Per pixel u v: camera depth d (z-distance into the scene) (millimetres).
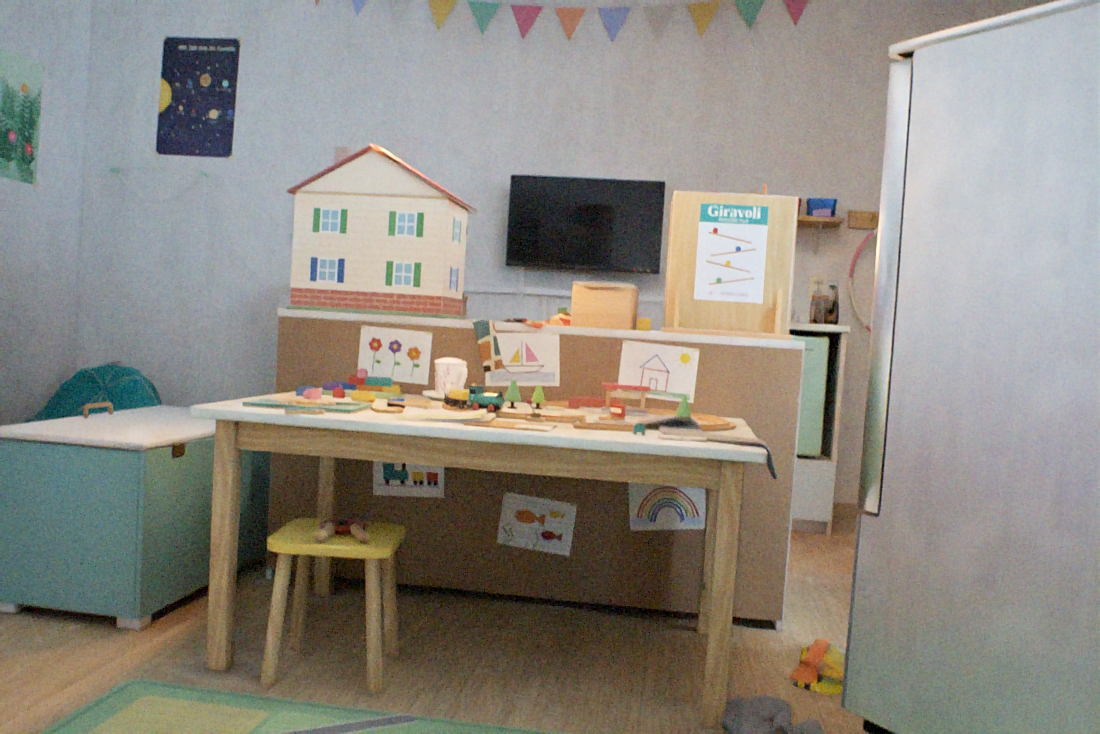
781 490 2601
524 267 4588
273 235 4755
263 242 4764
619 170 4509
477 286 4607
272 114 4732
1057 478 1360
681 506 2639
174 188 4818
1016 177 1430
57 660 2056
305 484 2787
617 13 4466
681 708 2031
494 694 2046
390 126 4652
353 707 1920
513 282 4598
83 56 4808
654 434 2037
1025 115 1419
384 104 4652
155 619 2379
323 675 2088
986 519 1458
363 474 2761
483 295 4621
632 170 4500
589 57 4507
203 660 2125
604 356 2653
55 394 4501
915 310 1586
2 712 1773
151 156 4829
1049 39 1387
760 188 4423
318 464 2779
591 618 2638
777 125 4401
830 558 3564
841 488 4425
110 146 4858
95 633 2245
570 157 4538
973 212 1494
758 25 4395
